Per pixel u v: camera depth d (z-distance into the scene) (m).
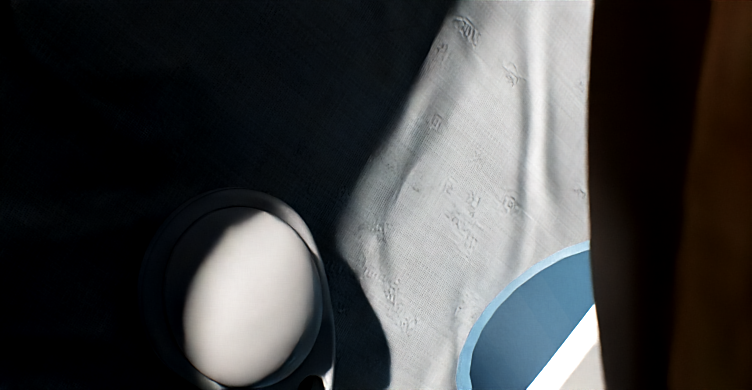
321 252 0.195
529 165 0.224
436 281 0.212
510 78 0.218
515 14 0.217
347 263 0.199
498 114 0.217
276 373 0.183
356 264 0.200
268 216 0.180
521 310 0.220
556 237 0.231
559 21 0.225
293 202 0.191
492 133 0.217
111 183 0.170
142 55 0.171
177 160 0.177
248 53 0.182
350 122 0.196
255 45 0.183
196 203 0.175
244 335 0.177
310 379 0.197
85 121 0.166
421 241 0.209
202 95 0.178
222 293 0.174
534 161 0.224
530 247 0.226
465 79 0.211
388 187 0.203
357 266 0.200
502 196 0.220
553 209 0.229
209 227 0.174
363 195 0.199
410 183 0.205
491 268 0.220
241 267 0.175
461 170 0.213
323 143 0.193
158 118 0.174
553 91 0.226
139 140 0.172
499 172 0.219
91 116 0.167
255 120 0.184
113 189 0.171
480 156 0.215
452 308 0.215
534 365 0.224
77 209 0.167
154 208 0.175
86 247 0.169
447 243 0.212
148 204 0.175
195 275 0.172
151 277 0.171
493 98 0.216
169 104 0.175
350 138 0.196
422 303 0.210
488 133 0.216
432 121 0.207
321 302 0.188
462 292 0.216
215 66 0.179
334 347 0.193
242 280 0.176
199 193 0.180
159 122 0.174
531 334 0.222
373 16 0.196
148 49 0.171
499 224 0.220
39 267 0.165
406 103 0.203
